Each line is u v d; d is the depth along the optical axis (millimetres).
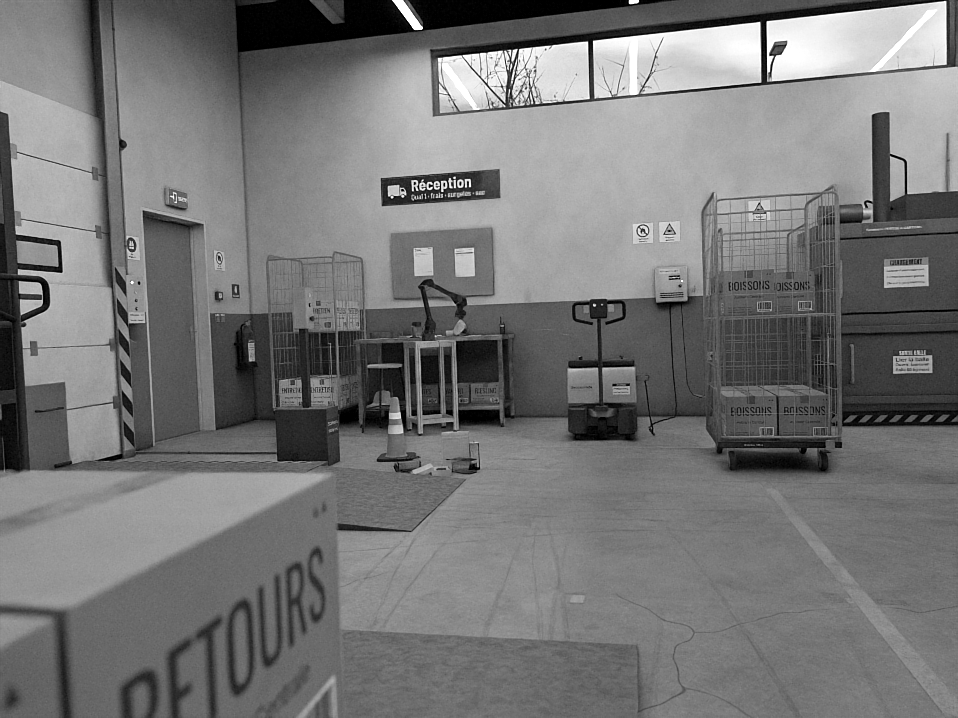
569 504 3960
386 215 7951
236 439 6856
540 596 2636
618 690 1896
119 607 460
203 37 7539
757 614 2412
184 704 523
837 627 2292
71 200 5604
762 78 7191
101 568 488
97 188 5880
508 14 7587
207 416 7552
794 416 4512
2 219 3287
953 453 5013
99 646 443
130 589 471
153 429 6595
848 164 7014
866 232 6305
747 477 4478
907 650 2119
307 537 721
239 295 8092
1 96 5004
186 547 531
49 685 400
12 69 5186
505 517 3737
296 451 5345
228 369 7836
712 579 2749
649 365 7471
